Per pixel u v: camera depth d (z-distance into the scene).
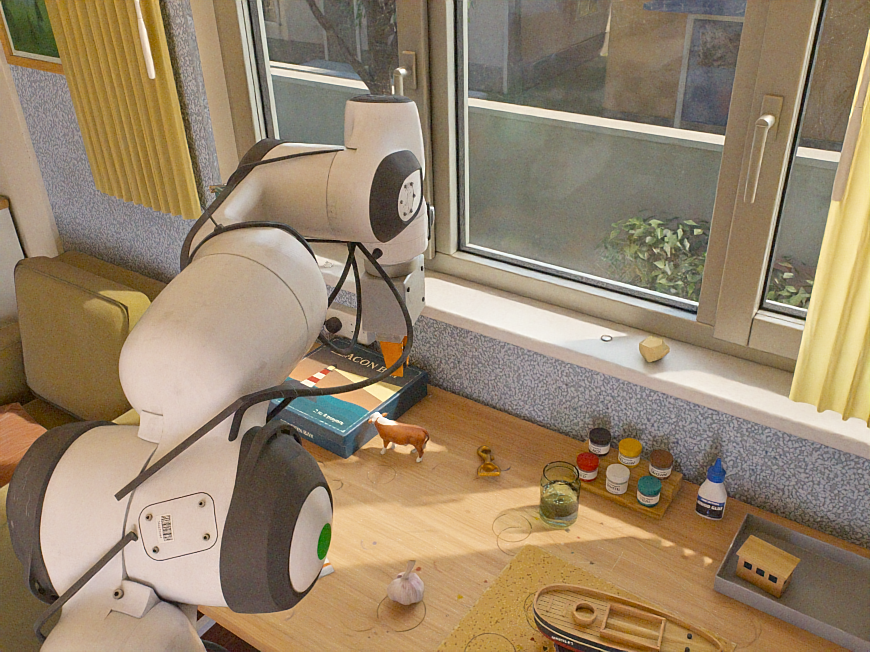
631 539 1.395
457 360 1.759
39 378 2.262
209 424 0.511
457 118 1.611
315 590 1.319
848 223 1.133
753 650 1.200
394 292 0.781
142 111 1.906
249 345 0.537
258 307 0.554
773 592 1.277
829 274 1.165
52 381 2.220
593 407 1.595
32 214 2.528
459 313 1.623
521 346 1.557
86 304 2.051
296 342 0.584
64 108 2.206
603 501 1.476
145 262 2.311
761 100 1.221
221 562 0.486
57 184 2.402
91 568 0.498
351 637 1.238
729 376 1.406
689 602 1.277
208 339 0.518
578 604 1.186
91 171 2.265
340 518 1.458
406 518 1.453
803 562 1.338
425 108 1.584
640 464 1.510
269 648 1.231
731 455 1.460
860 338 1.195
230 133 1.964
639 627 1.158
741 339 1.410
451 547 1.390
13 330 2.380
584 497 1.487
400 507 1.478
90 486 0.511
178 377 0.512
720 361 1.447
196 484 0.502
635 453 1.478
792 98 1.195
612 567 1.342
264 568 0.486
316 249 1.905
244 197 0.755
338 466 1.582
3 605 1.746
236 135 1.968
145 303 2.038
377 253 0.900
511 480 1.532
